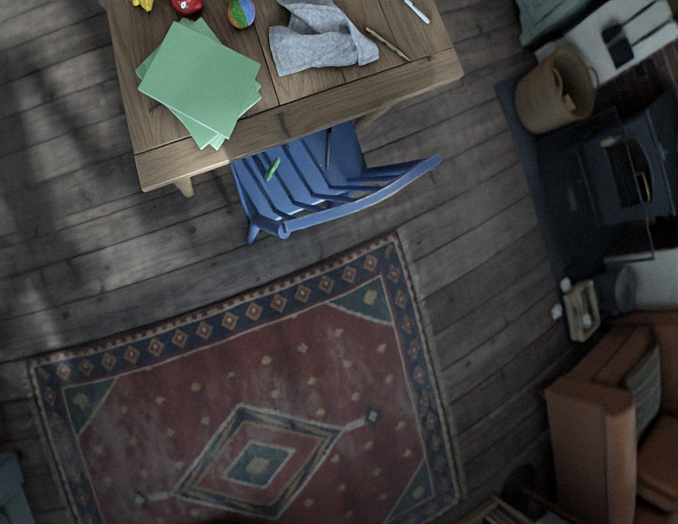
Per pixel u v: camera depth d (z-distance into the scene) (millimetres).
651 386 918
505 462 1326
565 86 1649
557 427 1200
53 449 1300
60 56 1735
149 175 869
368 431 1378
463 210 1634
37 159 1611
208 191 1614
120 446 1326
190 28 910
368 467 1335
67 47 1747
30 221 1543
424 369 1447
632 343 1100
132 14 967
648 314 1181
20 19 1777
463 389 1428
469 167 1687
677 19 960
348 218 1609
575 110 1565
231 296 1519
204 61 876
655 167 1144
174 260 1538
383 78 953
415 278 1553
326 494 1303
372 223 1607
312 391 1419
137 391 1391
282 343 1467
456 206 1638
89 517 1228
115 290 1495
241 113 853
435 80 960
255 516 1271
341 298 1519
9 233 1524
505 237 1608
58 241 1530
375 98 939
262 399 1406
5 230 1525
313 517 1273
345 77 948
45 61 1726
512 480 1276
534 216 1637
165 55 878
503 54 1854
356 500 1295
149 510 1258
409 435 1372
